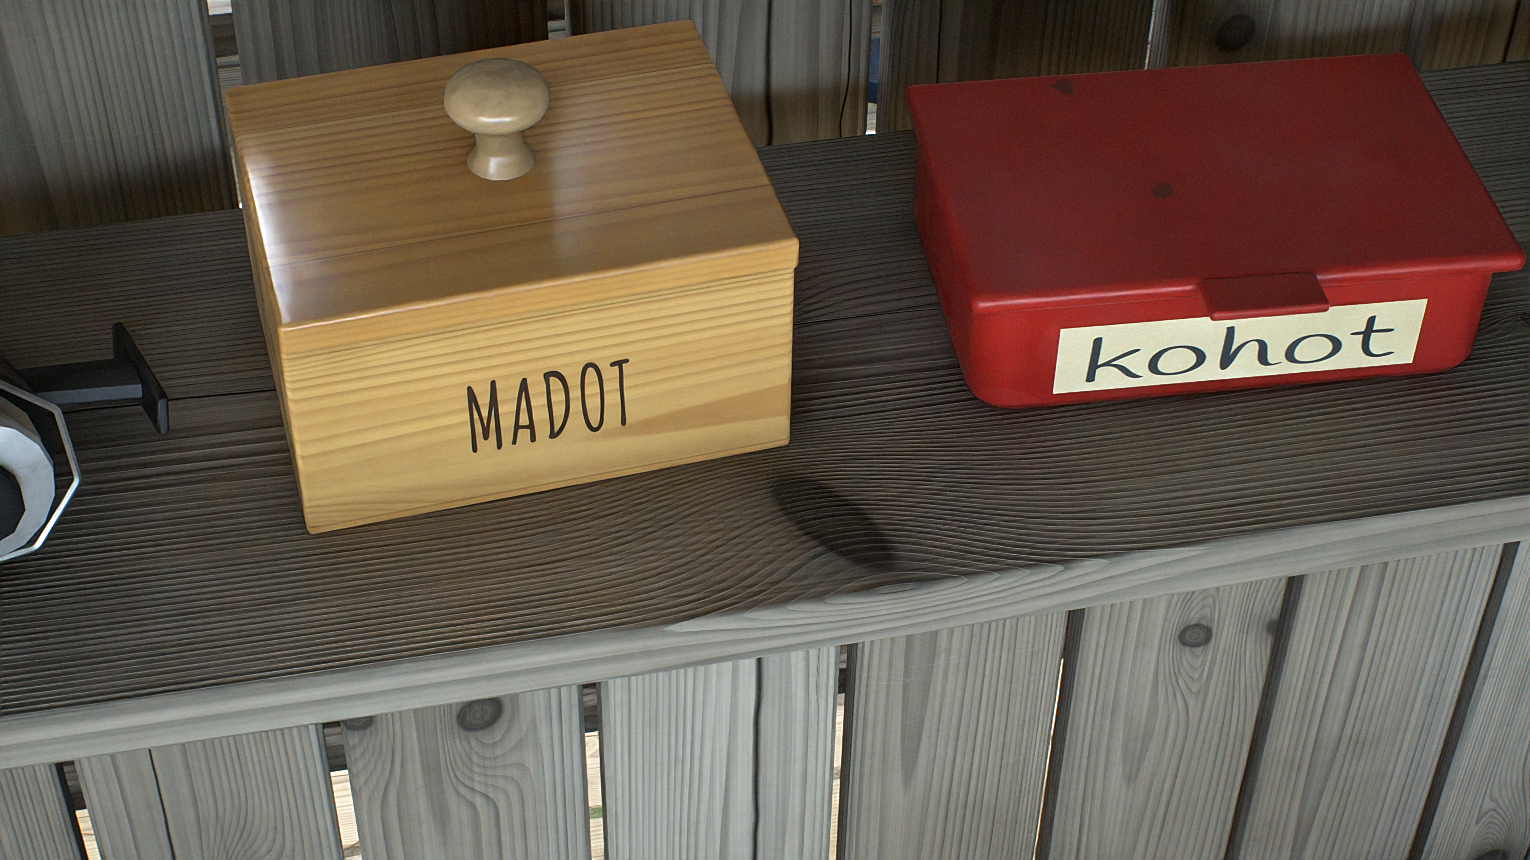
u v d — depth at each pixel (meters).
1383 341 0.836
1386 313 0.828
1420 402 0.844
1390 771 1.392
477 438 0.780
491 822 1.250
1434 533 0.812
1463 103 0.976
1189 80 0.886
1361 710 1.348
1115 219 0.825
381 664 0.748
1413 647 1.320
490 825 1.252
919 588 0.776
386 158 0.785
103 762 1.160
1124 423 0.833
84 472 0.807
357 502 0.783
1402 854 1.452
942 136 0.857
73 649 0.750
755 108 0.990
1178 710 1.312
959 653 1.241
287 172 0.779
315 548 0.783
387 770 1.207
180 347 0.854
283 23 0.917
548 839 1.269
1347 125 0.867
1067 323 0.810
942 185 0.837
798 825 1.307
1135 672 1.282
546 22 0.945
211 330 0.861
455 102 0.759
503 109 0.756
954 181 0.838
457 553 0.783
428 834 1.246
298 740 1.179
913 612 0.781
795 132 1.002
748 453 0.819
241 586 0.770
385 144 0.791
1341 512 0.804
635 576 0.777
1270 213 0.829
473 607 0.766
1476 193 0.839
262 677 0.743
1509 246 0.818
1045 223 0.822
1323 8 1.018
